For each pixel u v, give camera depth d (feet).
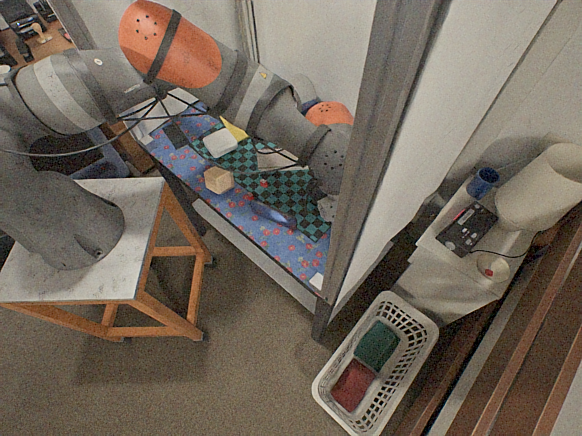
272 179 3.297
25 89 1.752
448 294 3.605
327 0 2.929
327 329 4.700
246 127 2.099
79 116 1.882
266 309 4.886
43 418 4.218
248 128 2.059
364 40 2.946
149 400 4.289
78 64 1.773
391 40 0.750
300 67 3.730
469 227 3.168
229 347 4.613
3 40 4.680
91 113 1.904
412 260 3.668
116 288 2.663
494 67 1.464
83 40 2.570
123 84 1.979
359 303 4.887
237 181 3.299
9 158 1.882
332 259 1.882
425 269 3.591
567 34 2.367
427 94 0.843
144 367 4.508
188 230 4.071
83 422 4.179
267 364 4.477
